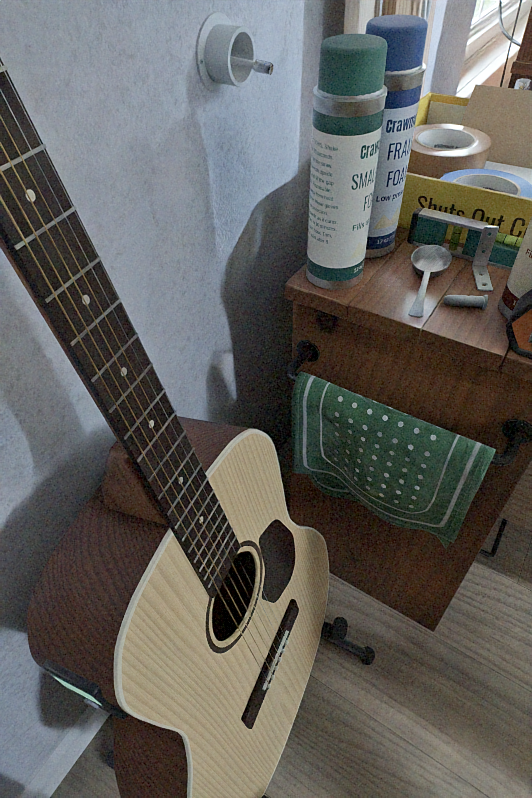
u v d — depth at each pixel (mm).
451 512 611
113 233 498
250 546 554
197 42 498
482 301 540
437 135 771
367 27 484
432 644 943
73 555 437
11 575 560
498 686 894
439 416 611
